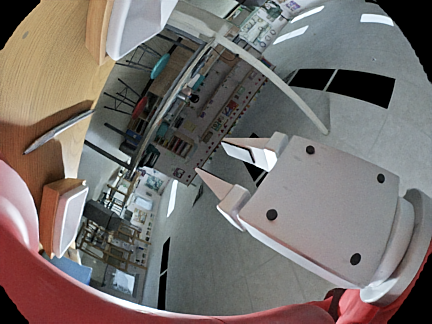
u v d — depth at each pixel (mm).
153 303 3170
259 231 79
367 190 58
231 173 3333
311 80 2218
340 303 113
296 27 3781
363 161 68
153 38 1597
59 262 158
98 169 2778
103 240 3209
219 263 2186
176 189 6761
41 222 132
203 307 1820
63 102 119
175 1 100
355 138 1188
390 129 766
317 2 2618
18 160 73
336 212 63
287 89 1343
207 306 1777
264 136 2884
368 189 58
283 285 1169
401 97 582
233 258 2010
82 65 113
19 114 56
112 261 3027
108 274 4092
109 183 4648
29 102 64
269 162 125
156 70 1328
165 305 2664
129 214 6650
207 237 2876
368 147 1008
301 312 54
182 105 3102
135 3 82
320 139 1669
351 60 1364
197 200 4176
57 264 151
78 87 132
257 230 81
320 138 1674
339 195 67
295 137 104
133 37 112
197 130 4032
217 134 4116
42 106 85
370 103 1041
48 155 132
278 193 86
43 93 78
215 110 3830
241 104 3792
